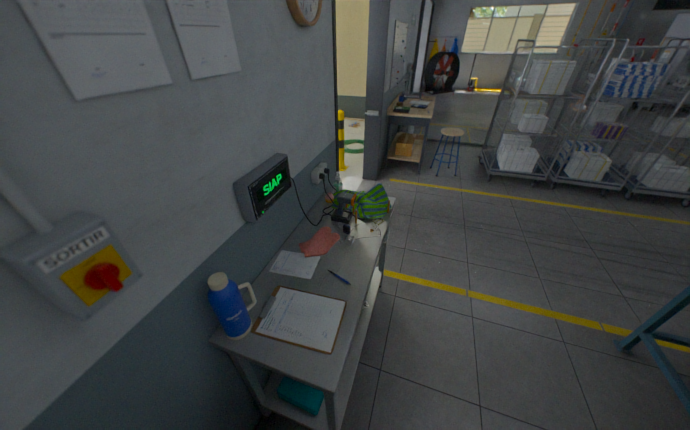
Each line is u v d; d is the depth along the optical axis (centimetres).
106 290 49.9
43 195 44.8
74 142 47.5
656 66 260.4
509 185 361.3
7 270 42.4
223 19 72.9
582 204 319.0
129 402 67.3
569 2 800.7
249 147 94.7
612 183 313.8
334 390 78.2
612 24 792.9
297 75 117.6
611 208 311.0
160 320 71.8
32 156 42.7
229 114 82.5
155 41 56.9
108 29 48.7
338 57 596.4
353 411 146.4
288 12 102.5
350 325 95.6
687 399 130.2
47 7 40.9
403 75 458.0
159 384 75.4
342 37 570.9
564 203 321.3
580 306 200.5
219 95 77.3
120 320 61.3
